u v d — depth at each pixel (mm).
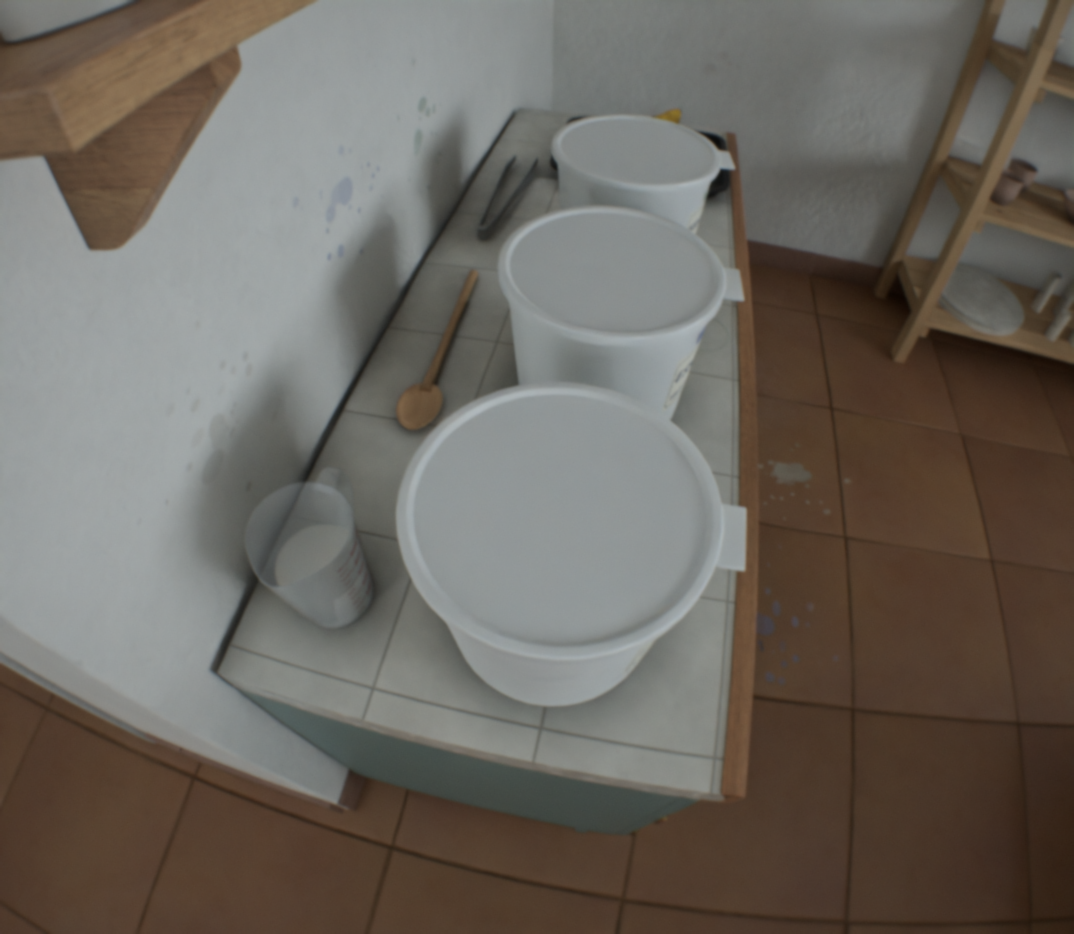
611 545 402
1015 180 1277
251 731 616
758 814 961
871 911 835
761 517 1350
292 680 520
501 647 357
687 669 529
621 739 491
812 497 1381
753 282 1888
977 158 1462
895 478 1412
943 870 862
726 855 920
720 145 1115
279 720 682
